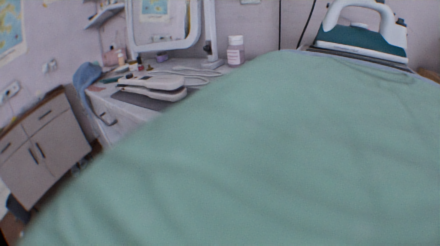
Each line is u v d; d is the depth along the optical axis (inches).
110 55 33.02
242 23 23.88
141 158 2.49
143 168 2.33
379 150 2.86
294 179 2.47
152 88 13.42
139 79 14.29
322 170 2.59
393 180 2.17
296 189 2.31
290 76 5.77
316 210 1.97
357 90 5.52
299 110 4.21
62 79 31.42
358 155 2.81
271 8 21.19
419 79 8.29
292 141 3.26
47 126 21.95
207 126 3.49
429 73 13.16
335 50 14.17
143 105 13.09
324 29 13.84
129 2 22.42
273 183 2.43
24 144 12.98
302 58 9.55
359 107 4.39
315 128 3.60
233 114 3.91
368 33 12.71
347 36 13.11
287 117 3.96
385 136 3.23
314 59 9.95
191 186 2.29
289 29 21.85
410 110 4.32
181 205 1.99
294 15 20.57
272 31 22.90
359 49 12.94
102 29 40.53
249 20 23.26
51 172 22.03
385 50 12.33
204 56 29.51
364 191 2.12
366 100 4.82
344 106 4.42
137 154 2.53
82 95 20.28
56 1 18.66
